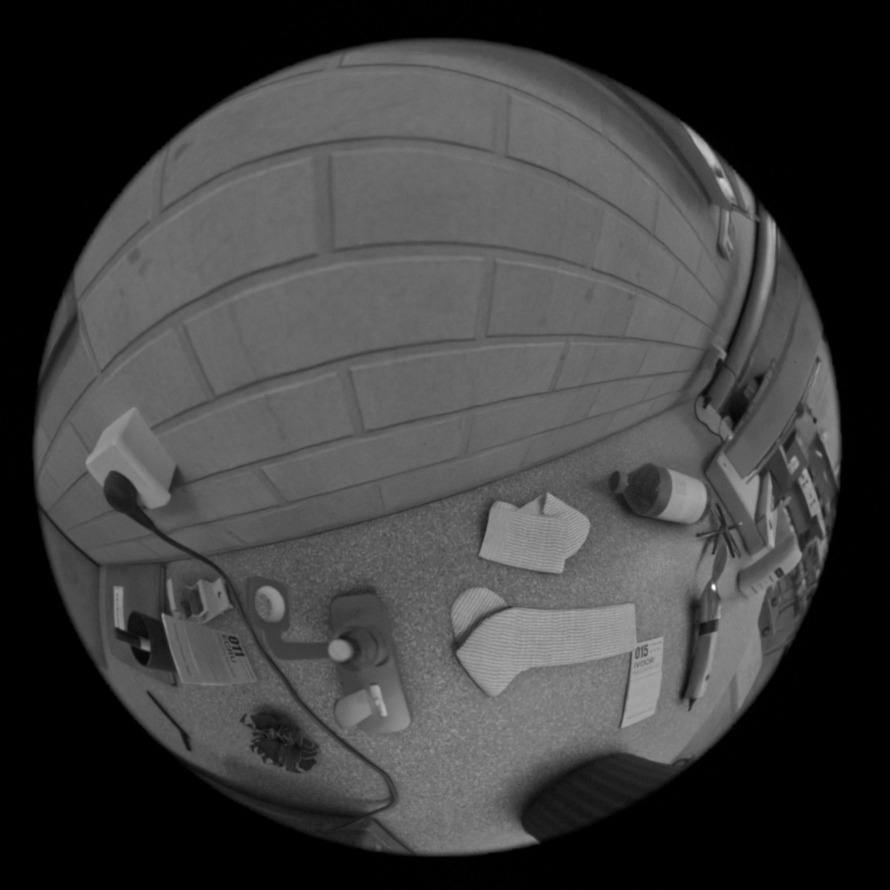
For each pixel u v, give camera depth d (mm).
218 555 259
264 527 264
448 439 271
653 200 98
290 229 87
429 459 285
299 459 213
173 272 61
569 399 303
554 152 76
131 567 167
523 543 299
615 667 179
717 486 345
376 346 166
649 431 478
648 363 320
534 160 83
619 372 303
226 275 86
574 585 267
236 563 258
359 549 299
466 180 94
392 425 227
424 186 93
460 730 150
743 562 211
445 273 143
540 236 135
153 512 162
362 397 193
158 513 167
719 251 143
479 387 232
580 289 180
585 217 123
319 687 174
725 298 261
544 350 224
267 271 99
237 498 212
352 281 127
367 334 157
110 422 78
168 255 51
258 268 95
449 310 165
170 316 79
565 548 287
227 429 157
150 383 94
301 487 240
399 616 246
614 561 283
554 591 264
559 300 185
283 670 178
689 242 139
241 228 71
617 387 332
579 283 175
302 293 119
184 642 95
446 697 181
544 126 56
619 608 232
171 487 159
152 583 173
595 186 98
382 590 266
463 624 237
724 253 133
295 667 185
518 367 230
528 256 146
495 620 228
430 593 267
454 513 340
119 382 72
